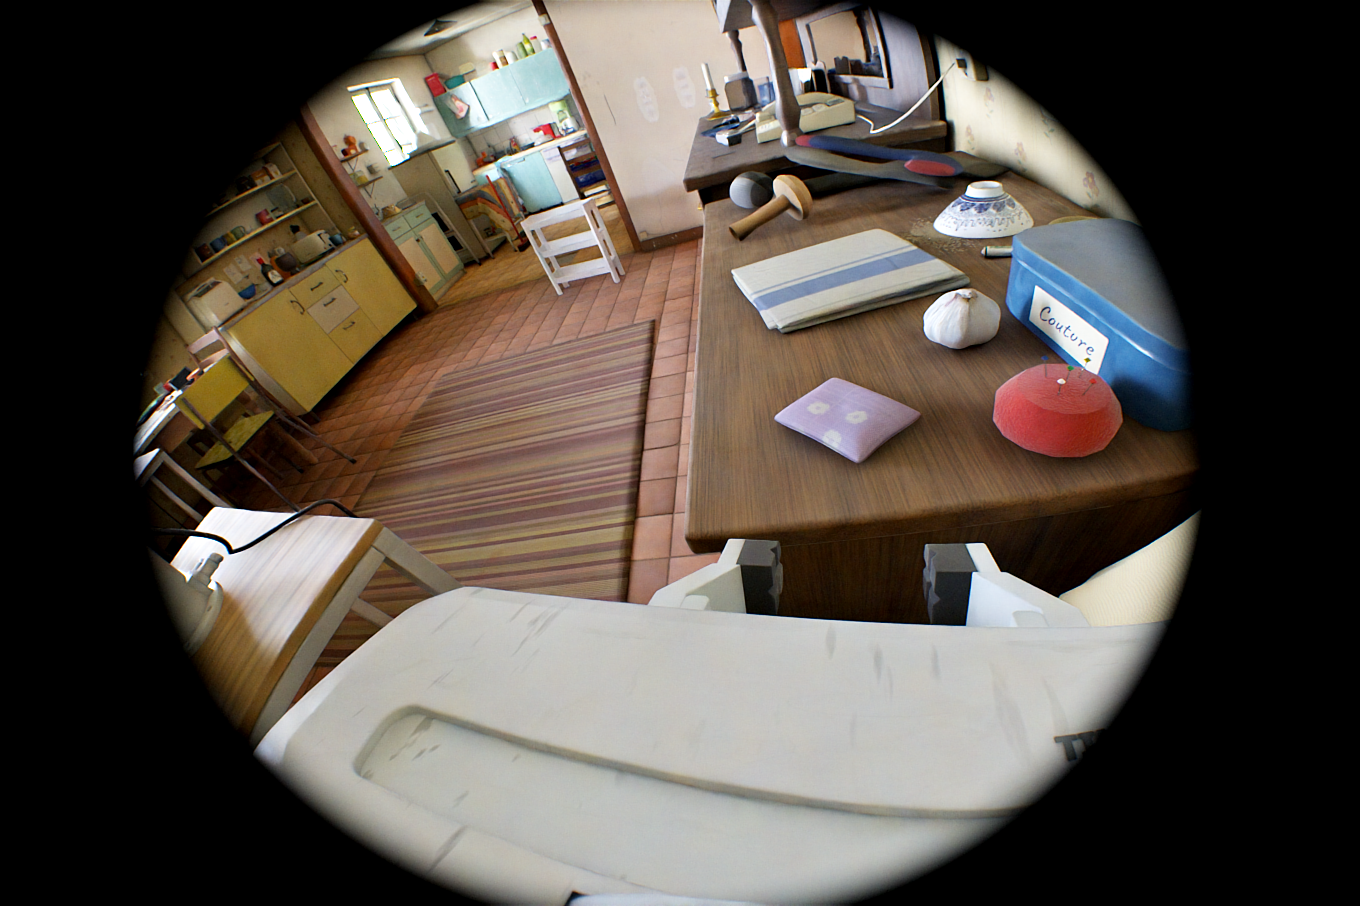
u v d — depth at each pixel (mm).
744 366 387
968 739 53
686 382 1904
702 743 60
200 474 2372
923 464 260
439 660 85
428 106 4811
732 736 61
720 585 117
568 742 63
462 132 5331
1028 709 55
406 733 70
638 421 1786
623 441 1718
